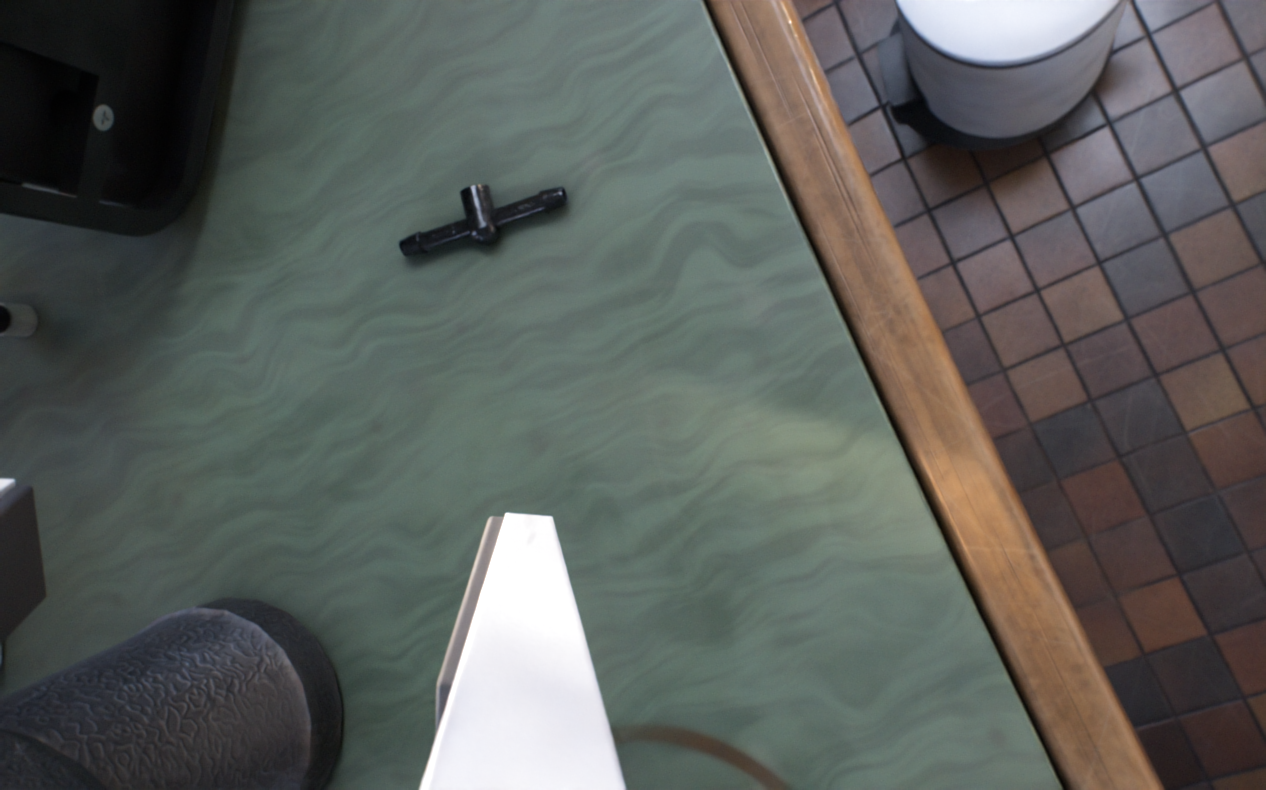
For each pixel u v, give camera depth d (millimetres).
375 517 304
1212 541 1030
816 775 270
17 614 136
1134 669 1048
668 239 280
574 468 287
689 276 278
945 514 262
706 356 277
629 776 283
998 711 258
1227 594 1027
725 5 276
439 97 297
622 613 284
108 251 327
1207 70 1030
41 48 259
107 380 327
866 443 266
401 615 301
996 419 1079
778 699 273
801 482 271
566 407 288
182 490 321
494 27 293
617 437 284
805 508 270
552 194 282
